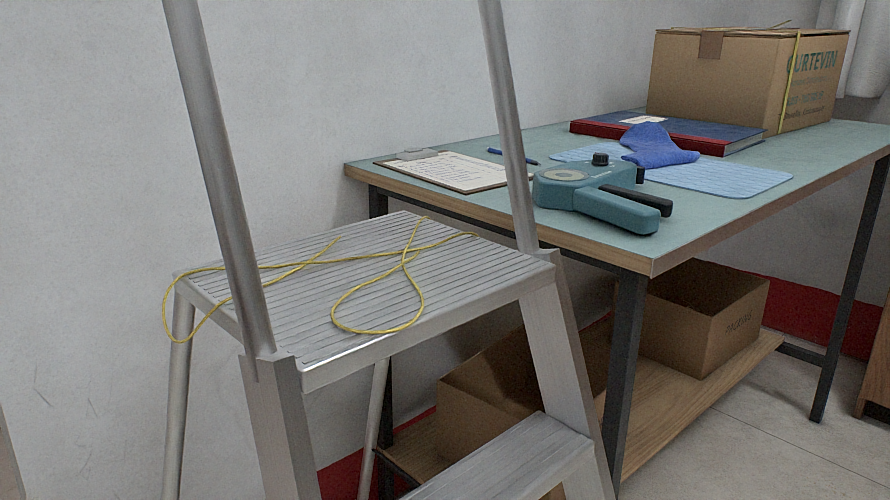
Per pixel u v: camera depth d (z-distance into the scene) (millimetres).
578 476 735
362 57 1050
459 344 1431
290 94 979
